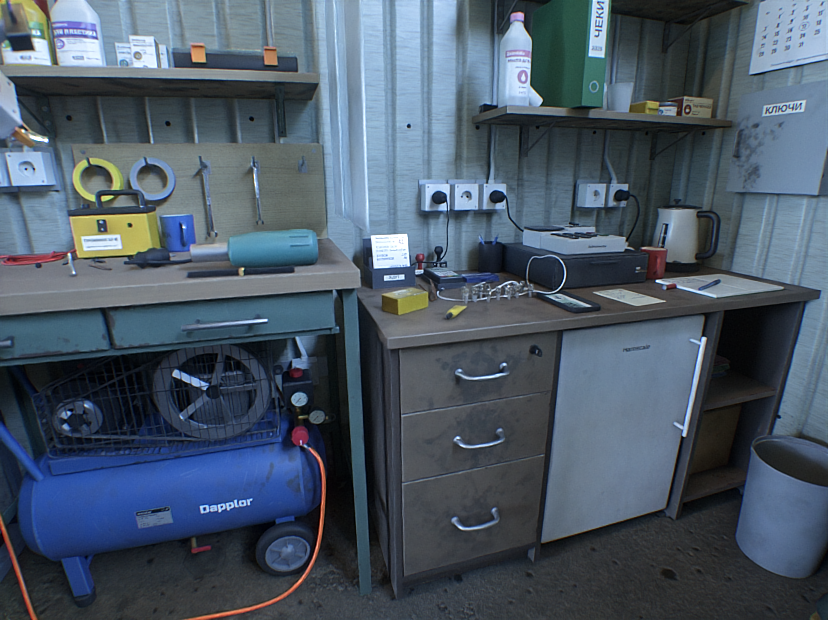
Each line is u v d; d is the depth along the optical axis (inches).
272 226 50.99
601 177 63.11
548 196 61.47
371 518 55.55
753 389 52.86
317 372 56.20
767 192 50.41
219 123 47.15
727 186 55.17
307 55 48.05
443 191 54.40
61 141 43.40
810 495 41.85
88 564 44.53
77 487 40.01
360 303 45.43
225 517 43.64
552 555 49.54
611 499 50.30
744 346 56.46
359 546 42.91
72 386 38.33
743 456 57.68
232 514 43.70
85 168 42.89
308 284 33.27
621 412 46.80
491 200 56.02
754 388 53.11
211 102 46.38
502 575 47.05
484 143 56.28
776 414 54.14
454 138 54.99
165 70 36.65
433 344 35.53
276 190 50.04
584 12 44.33
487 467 42.02
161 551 50.13
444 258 59.07
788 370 52.34
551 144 59.47
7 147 42.48
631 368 45.45
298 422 44.87
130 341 31.49
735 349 57.71
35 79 35.05
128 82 37.73
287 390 45.01
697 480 56.18
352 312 36.09
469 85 53.70
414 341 34.93
